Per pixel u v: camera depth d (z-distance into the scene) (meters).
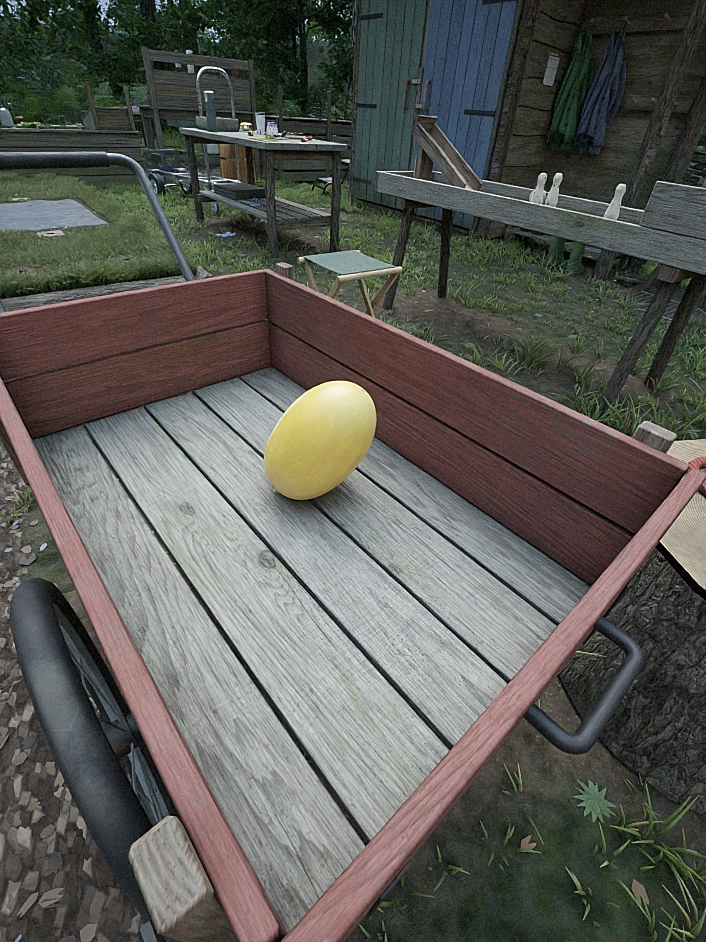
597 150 3.626
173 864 0.199
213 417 0.937
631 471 0.538
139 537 0.671
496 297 2.911
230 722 0.478
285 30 18.443
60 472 0.774
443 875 0.680
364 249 3.712
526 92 3.506
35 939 0.601
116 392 0.897
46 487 0.409
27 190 3.091
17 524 1.184
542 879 0.686
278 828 0.409
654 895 0.677
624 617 0.765
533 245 4.339
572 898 0.670
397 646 0.560
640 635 0.732
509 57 3.384
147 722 0.261
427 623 0.588
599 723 0.329
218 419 0.932
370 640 0.564
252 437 0.889
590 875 0.693
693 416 1.834
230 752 0.456
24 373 0.771
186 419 0.925
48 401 0.821
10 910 0.622
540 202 1.881
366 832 0.412
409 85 4.130
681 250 1.440
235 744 0.462
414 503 0.768
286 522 0.714
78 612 0.994
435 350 0.702
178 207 4.598
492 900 0.664
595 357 2.291
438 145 2.320
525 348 2.321
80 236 2.076
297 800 0.427
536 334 2.489
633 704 0.768
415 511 0.754
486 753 0.260
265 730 0.474
